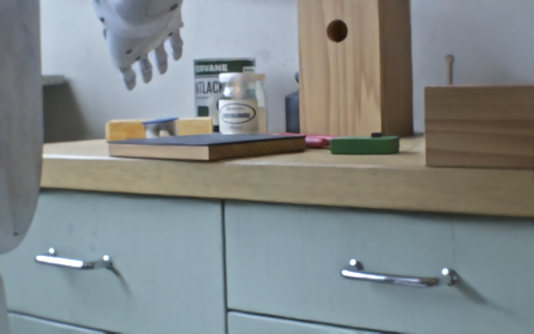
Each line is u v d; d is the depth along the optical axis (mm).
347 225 881
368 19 1217
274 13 1522
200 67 1451
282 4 1511
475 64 1323
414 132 1390
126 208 1051
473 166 780
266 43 1537
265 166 907
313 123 1270
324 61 1254
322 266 901
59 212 1119
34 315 1166
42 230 1141
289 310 929
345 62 1239
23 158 565
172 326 1025
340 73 1244
